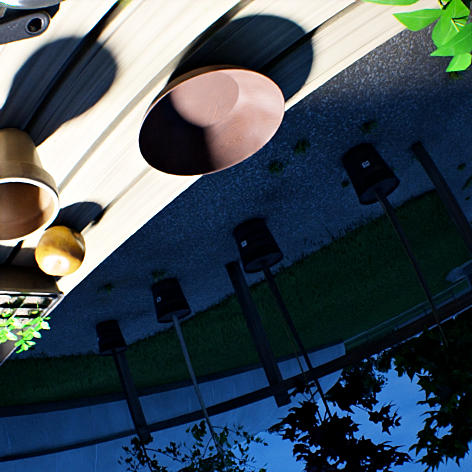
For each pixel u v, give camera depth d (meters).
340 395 2.222
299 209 2.789
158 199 0.608
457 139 2.526
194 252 2.855
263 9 0.330
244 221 2.662
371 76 1.603
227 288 3.991
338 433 1.917
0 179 0.294
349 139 2.099
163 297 3.080
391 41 1.389
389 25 0.384
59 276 0.724
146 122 0.402
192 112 0.449
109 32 0.301
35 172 0.322
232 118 0.476
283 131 1.843
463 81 1.794
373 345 2.452
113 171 0.502
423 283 1.970
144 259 2.665
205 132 0.486
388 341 2.388
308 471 1.869
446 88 1.833
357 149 2.182
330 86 1.608
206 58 0.376
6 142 0.331
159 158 0.456
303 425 2.380
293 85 0.459
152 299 3.504
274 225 2.905
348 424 2.181
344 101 1.744
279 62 0.414
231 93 0.439
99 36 0.303
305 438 2.113
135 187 0.556
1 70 0.283
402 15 0.184
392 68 1.575
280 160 2.089
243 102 0.454
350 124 1.954
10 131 0.346
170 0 0.290
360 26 0.380
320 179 2.456
